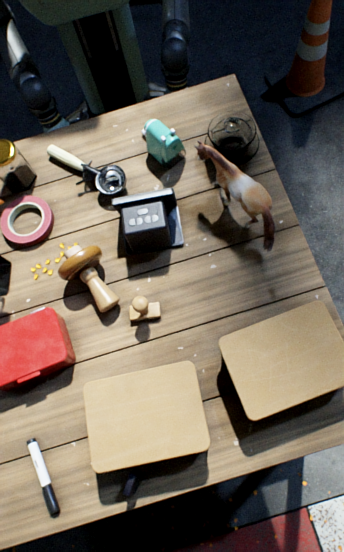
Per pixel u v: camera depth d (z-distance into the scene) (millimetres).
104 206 1027
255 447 830
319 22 1676
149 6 2269
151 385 796
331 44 2077
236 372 789
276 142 1939
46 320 888
